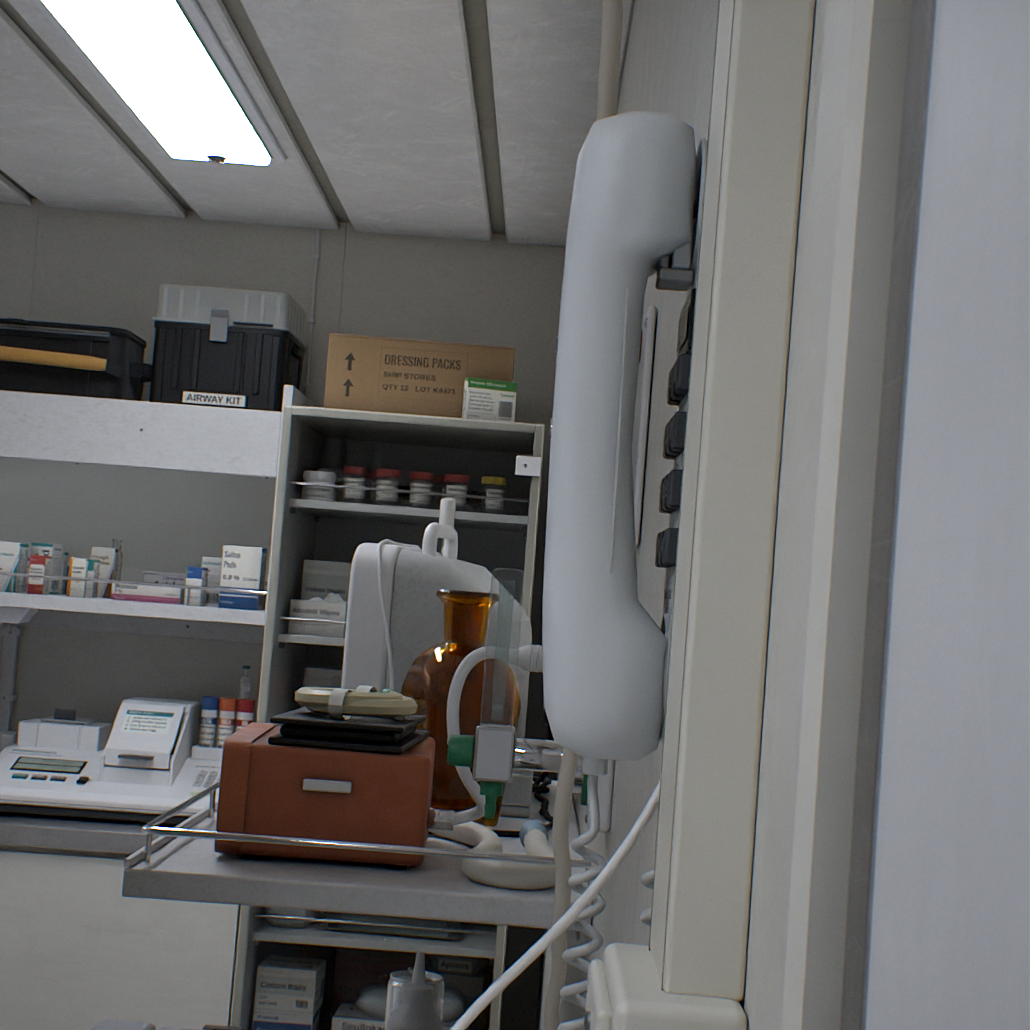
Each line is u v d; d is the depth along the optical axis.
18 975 3.379
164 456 3.565
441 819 1.617
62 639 3.933
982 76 0.289
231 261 3.962
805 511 0.368
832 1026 0.348
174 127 3.060
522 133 3.010
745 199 0.515
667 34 1.384
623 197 0.617
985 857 0.250
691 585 0.513
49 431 3.568
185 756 3.642
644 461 1.205
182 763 3.611
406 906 1.501
